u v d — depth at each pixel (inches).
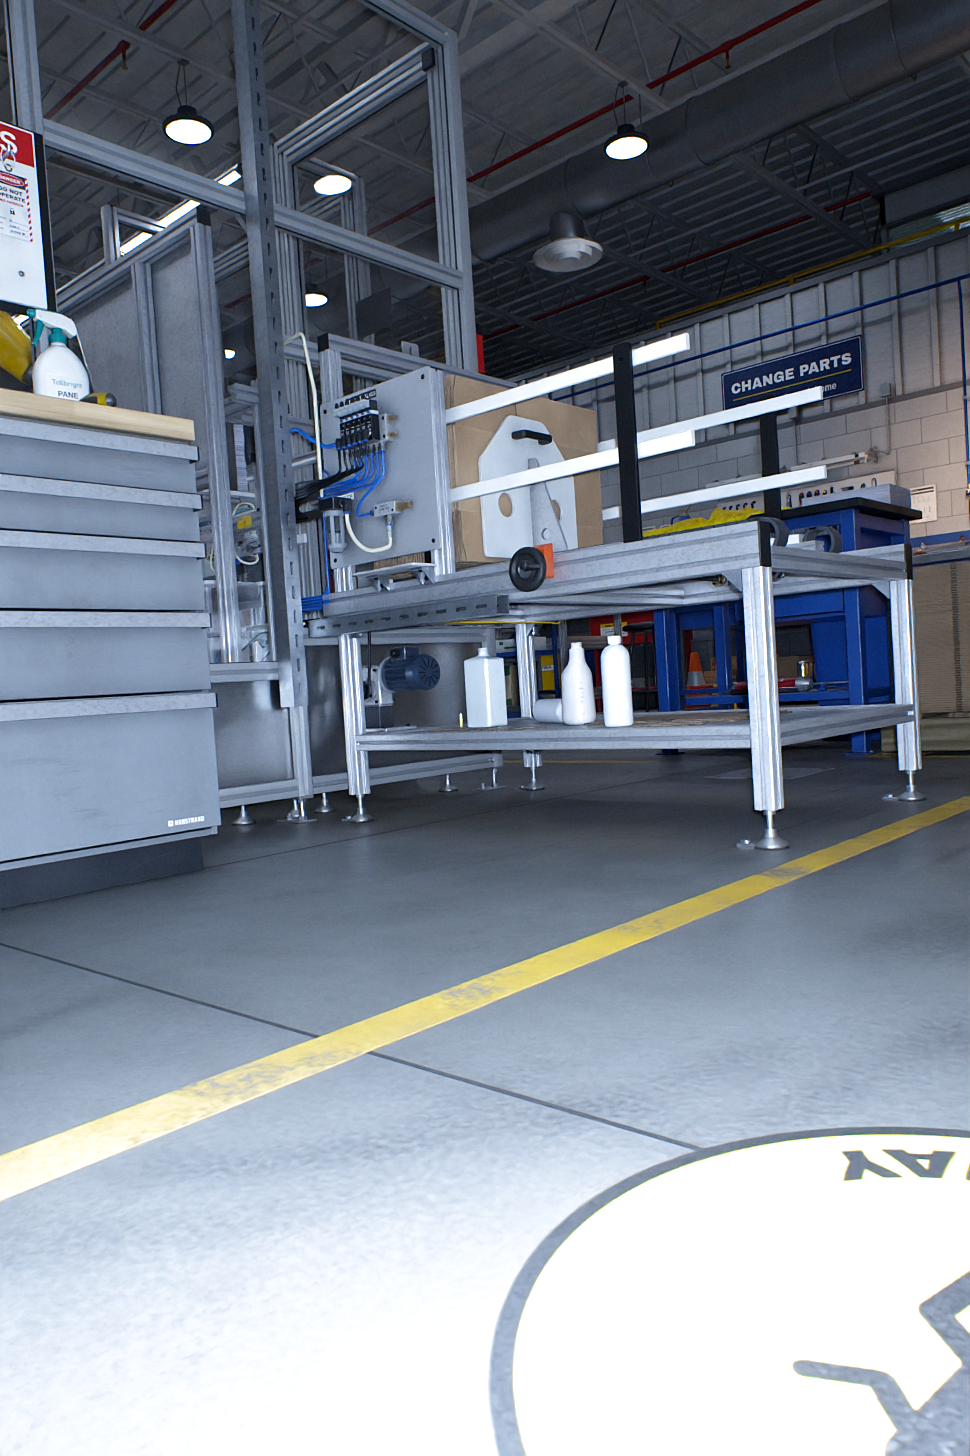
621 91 380.21
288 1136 29.76
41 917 64.14
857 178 455.51
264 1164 27.99
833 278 339.15
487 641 124.22
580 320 624.39
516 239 372.98
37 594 67.51
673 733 76.12
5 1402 19.01
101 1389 19.20
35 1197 27.00
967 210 381.37
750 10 340.66
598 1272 21.91
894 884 57.95
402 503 92.32
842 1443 16.67
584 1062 34.04
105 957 52.70
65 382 81.33
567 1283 21.58
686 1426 17.27
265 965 49.08
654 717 96.59
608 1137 28.37
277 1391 18.83
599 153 339.50
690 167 326.98
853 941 46.68
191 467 76.19
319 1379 19.09
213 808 76.95
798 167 446.88
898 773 114.12
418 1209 25.10
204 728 76.53
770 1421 17.26
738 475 366.28
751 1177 25.58
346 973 46.76
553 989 42.32
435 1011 40.35
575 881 64.70
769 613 71.31
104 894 70.73
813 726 75.88
